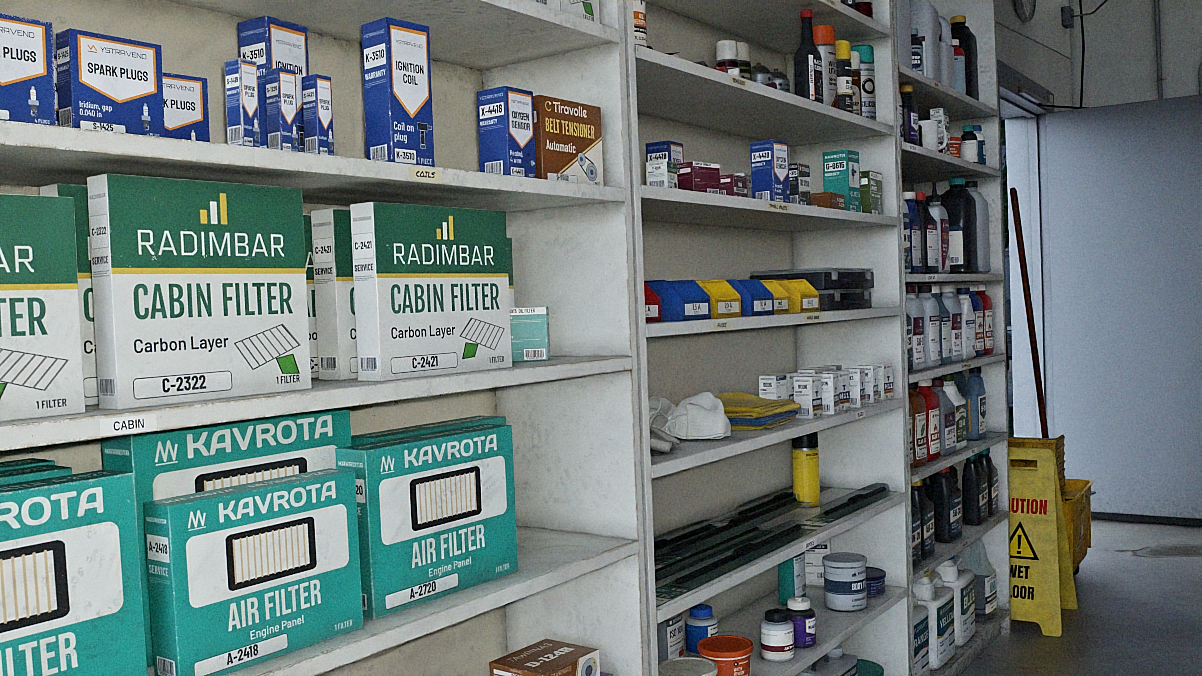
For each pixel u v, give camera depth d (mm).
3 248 965
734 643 2130
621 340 1733
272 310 1205
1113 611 3771
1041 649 3413
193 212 1122
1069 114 5242
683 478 2415
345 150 1622
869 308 2590
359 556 1300
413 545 1390
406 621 1323
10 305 970
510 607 1906
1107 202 5162
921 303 2938
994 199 3526
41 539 985
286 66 1335
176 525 1098
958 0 3557
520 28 1600
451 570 1447
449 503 1445
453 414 1810
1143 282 5086
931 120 3037
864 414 2516
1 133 920
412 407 1732
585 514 1795
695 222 2396
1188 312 4977
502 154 1522
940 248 3090
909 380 2771
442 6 1465
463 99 1837
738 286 2119
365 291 1345
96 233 1057
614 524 1761
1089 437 5270
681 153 2200
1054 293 5333
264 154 1148
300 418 1357
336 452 1359
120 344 1052
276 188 1210
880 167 2735
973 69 3435
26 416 981
